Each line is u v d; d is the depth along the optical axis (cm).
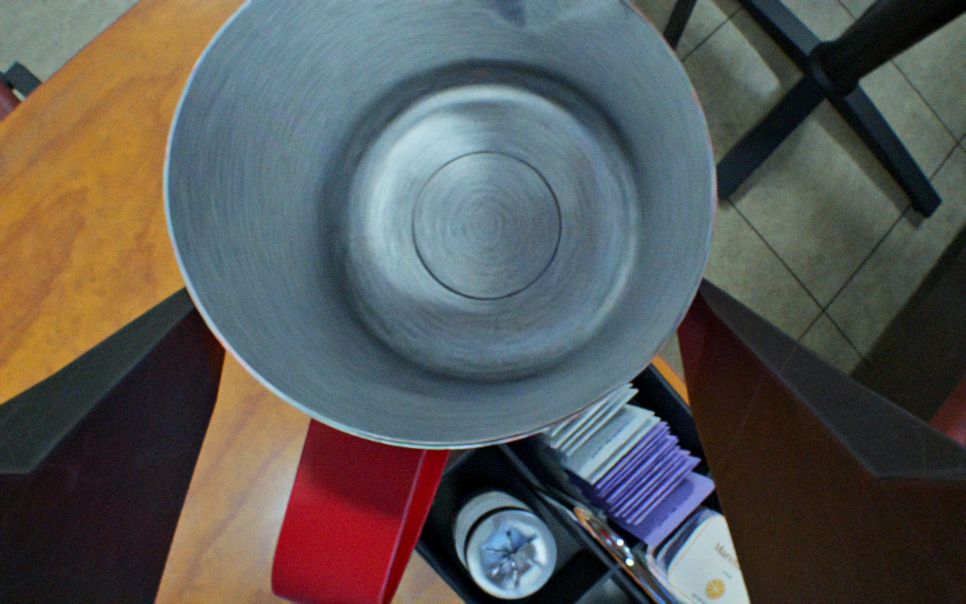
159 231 37.2
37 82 68.9
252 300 12.8
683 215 13.7
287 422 37.1
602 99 18.7
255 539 36.2
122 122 37.5
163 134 37.7
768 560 9.8
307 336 14.5
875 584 7.4
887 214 126.4
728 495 10.9
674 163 14.5
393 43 16.7
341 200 20.9
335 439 11.5
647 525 33.8
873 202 126.2
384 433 10.5
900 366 104.8
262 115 14.0
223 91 11.9
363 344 18.5
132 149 37.4
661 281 14.3
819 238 123.9
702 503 39.0
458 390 18.0
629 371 10.2
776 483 9.5
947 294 109.4
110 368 9.2
